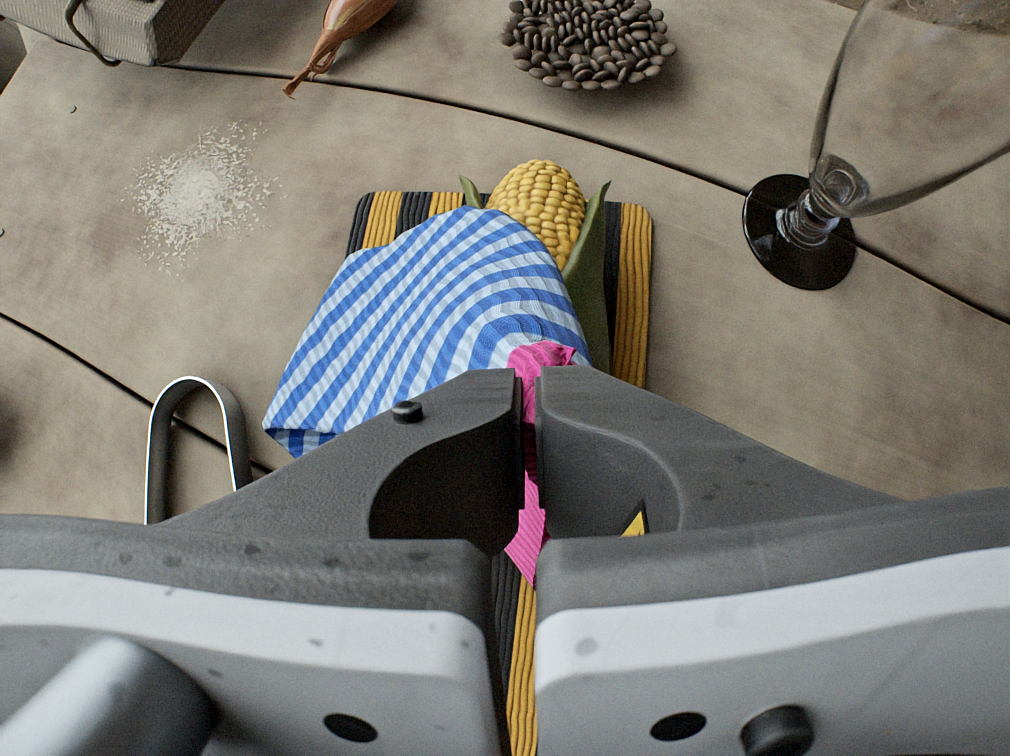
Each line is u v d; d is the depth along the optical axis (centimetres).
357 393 17.9
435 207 24.3
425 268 18.2
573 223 18.5
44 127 28.8
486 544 7.8
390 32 27.1
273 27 28.2
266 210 25.6
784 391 22.2
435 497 6.9
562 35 23.8
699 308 23.1
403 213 24.4
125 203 26.8
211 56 28.3
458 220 18.7
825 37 25.2
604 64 23.4
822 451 21.6
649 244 23.3
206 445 23.8
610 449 6.8
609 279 23.1
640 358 22.5
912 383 21.7
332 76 26.9
